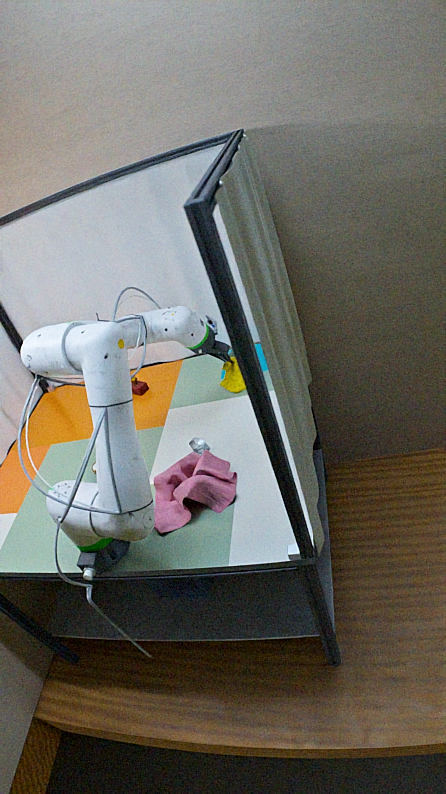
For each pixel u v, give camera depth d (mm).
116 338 953
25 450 1789
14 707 1600
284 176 1479
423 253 1578
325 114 1318
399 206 1481
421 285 1663
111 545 1187
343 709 1408
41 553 1309
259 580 1696
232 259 1662
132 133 1437
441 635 1495
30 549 1336
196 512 1264
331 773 2352
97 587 1889
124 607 1770
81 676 1799
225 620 1602
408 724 1290
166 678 1701
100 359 944
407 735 1261
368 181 1443
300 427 1012
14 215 1567
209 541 1171
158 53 1248
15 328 1946
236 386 1661
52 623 1795
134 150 1478
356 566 1854
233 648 1732
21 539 1383
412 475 2123
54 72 1307
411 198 1454
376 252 1609
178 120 1393
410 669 1439
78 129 1441
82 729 1665
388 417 2111
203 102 1344
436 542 1805
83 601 1848
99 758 2803
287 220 1584
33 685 1741
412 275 1643
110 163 1517
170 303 1806
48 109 1396
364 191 1469
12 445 1952
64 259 1709
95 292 1801
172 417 1651
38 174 1564
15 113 1410
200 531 1206
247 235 746
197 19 1163
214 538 1174
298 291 1765
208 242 592
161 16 1165
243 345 692
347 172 1435
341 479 2255
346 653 1572
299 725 1410
